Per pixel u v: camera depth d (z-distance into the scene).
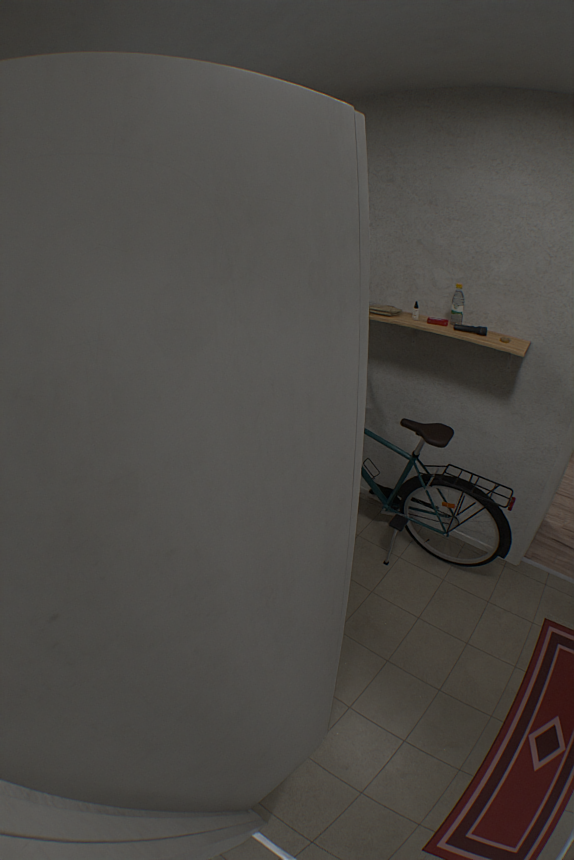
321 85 1.229
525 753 0.996
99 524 0.185
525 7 0.289
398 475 2.456
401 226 1.664
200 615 0.282
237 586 0.309
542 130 0.914
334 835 0.850
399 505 2.212
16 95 0.070
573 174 0.939
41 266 0.119
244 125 0.159
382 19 0.579
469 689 1.395
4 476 0.135
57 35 0.405
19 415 0.134
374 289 1.964
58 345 0.139
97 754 0.227
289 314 0.246
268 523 0.312
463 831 0.741
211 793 0.513
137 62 0.098
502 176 1.179
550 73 0.612
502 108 0.971
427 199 1.491
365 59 0.908
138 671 0.243
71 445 0.159
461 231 1.465
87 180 0.117
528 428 1.666
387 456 2.454
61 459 0.157
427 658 1.599
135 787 0.294
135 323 0.165
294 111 0.177
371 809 0.947
